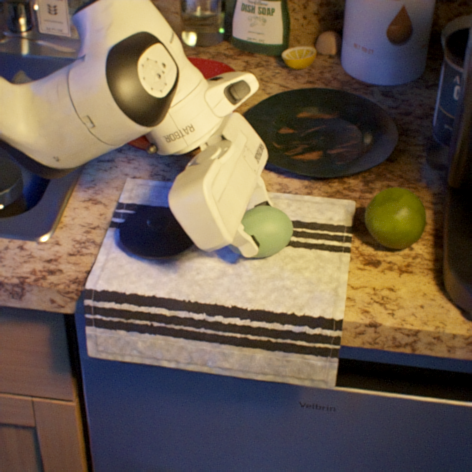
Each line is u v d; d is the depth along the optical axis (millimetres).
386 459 1358
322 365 1198
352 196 1334
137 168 1371
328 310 1170
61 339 1293
